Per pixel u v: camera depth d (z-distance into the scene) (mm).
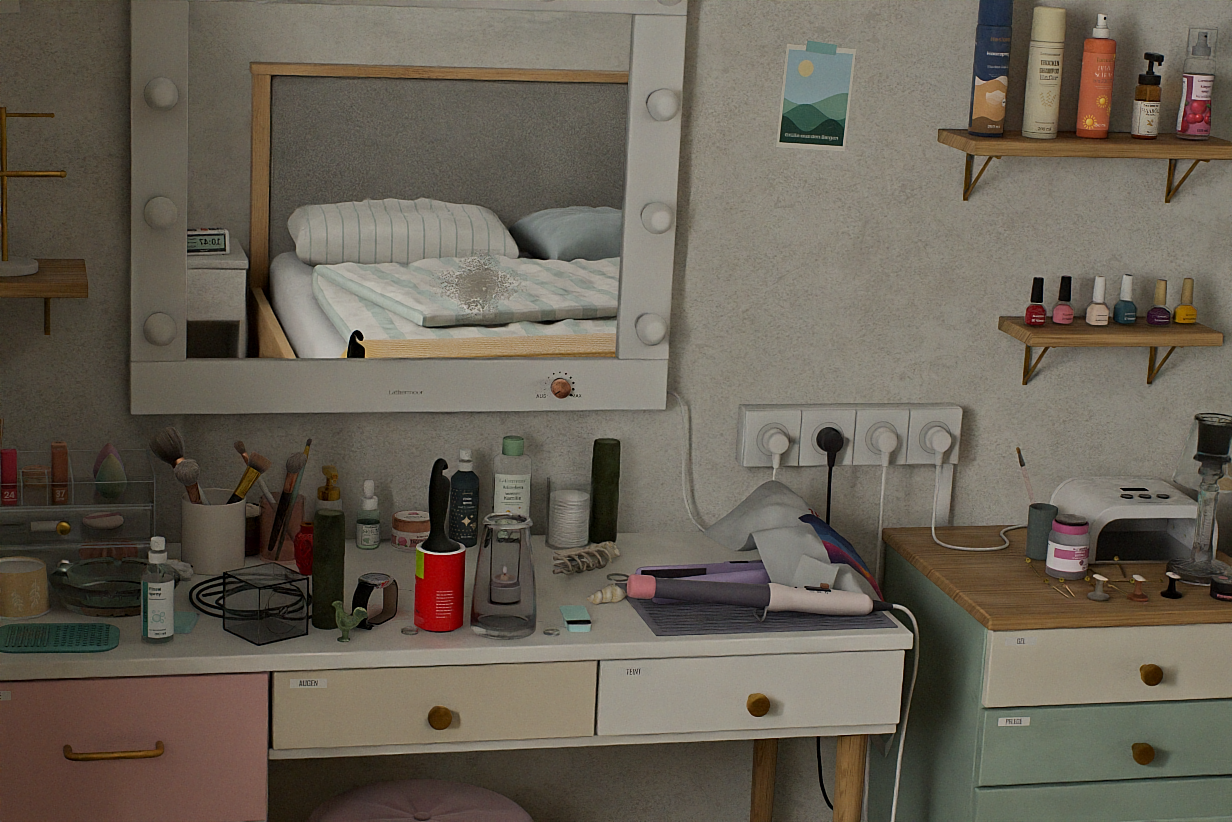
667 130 3419
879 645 3170
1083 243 3658
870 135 3539
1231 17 3627
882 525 3606
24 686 2924
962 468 3699
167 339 3269
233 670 2973
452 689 3054
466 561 3395
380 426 3470
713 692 3139
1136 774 3386
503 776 3642
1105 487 3611
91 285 3328
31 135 3262
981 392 3677
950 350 3648
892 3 3499
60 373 3346
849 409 3593
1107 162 3636
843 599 3203
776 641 3134
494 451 3519
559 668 3081
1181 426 3769
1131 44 3600
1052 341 3541
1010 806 3351
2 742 2934
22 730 2937
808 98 3502
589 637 3100
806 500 3651
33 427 3355
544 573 3358
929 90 3544
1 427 3252
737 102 3480
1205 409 3772
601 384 3485
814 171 3532
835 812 3284
